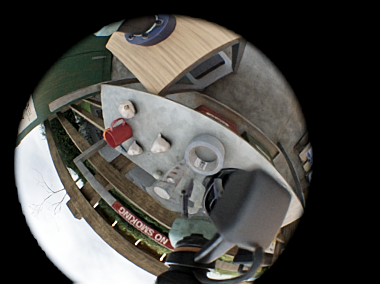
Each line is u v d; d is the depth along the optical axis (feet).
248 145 0.687
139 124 1.260
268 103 1.474
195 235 0.249
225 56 1.168
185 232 0.269
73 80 2.099
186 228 0.282
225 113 2.240
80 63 1.769
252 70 1.200
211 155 0.976
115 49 0.713
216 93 2.292
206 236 0.238
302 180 1.314
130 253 1.121
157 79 0.861
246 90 1.709
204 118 0.795
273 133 1.810
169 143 1.191
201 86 2.055
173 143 1.159
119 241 1.206
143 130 1.289
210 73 1.687
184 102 2.692
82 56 1.568
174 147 1.187
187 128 0.949
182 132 1.008
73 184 1.549
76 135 2.364
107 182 1.910
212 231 0.248
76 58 1.432
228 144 0.804
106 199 1.326
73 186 1.525
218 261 0.947
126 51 0.711
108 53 2.393
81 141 2.262
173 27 0.339
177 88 1.231
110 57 2.656
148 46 0.602
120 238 1.242
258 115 1.893
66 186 1.469
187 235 0.258
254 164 0.732
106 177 1.841
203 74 1.680
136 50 0.674
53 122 4.442
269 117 1.674
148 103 0.993
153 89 0.964
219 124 0.751
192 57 0.553
